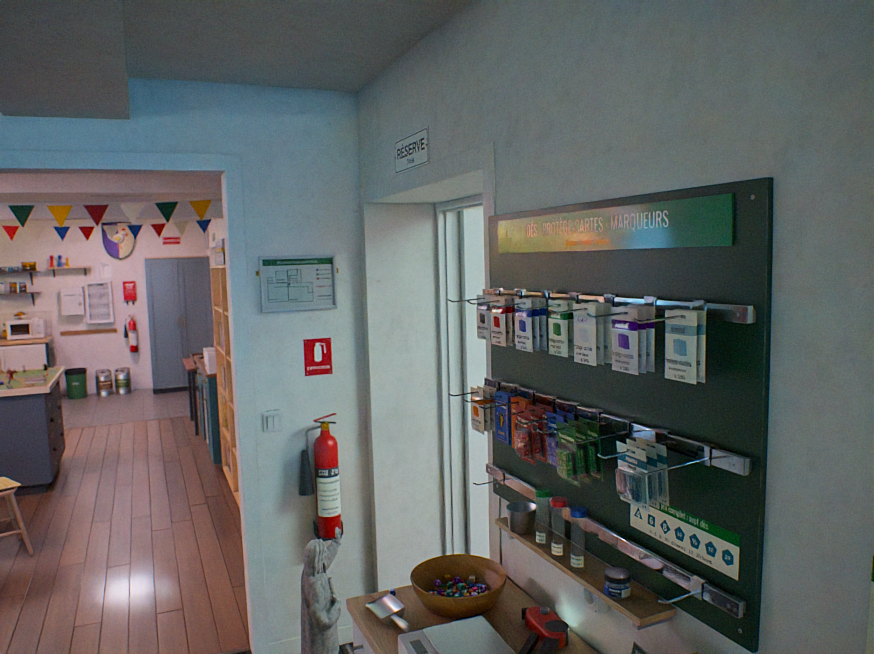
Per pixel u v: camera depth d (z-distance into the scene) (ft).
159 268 32.138
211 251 32.481
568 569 5.067
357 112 10.202
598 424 4.873
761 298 3.693
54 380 19.060
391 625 5.816
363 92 9.897
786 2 3.459
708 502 4.145
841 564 3.381
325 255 10.112
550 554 5.337
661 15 4.303
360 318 10.489
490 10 6.325
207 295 33.096
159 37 7.386
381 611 6.037
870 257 3.153
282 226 9.901
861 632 3.289
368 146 9.838
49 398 19.046
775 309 3.674
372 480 10.623
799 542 3.610
